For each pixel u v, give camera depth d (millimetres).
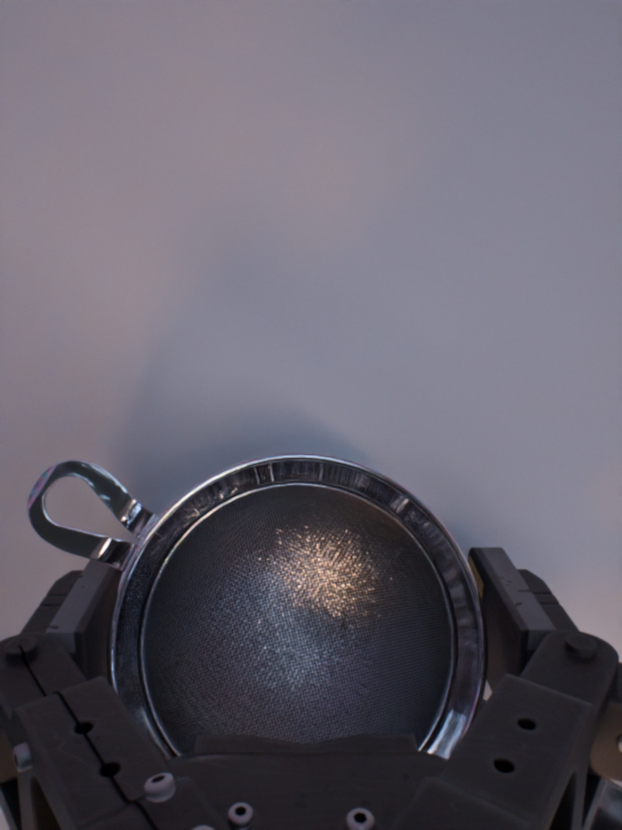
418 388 187
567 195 202
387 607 165
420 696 151
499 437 184
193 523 147
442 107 210
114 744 89
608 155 206
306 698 164
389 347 190
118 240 198
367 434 184
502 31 217
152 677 146
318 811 87
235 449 183
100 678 102
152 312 193
